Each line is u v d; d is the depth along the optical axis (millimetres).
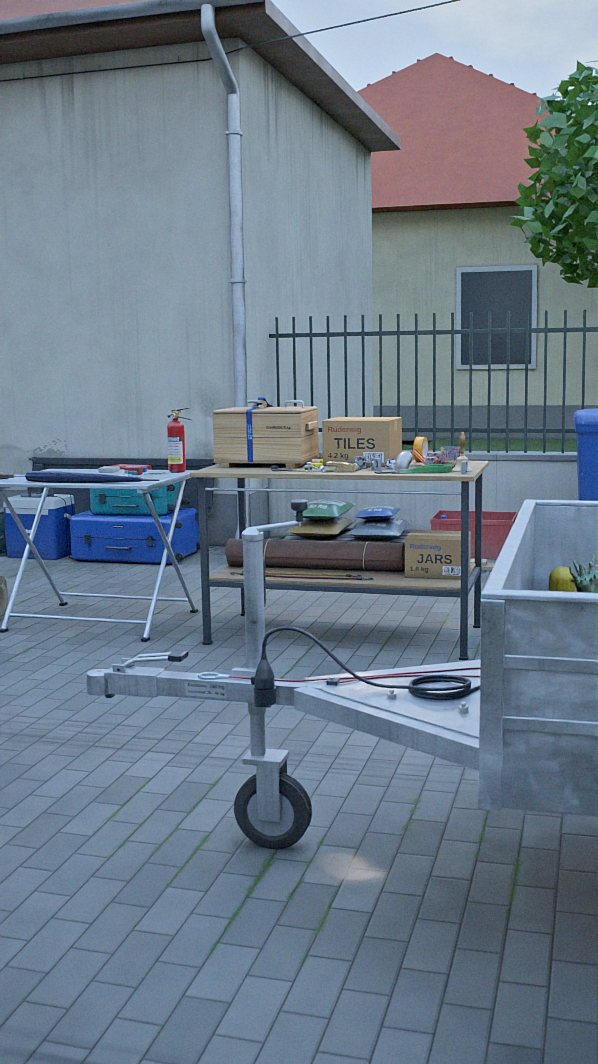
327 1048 1879
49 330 7021
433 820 2811
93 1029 1942
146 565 6346
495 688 1791
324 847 2668
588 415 5917
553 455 6643
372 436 4505
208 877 2522
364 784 3059
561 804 1807
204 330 6727
